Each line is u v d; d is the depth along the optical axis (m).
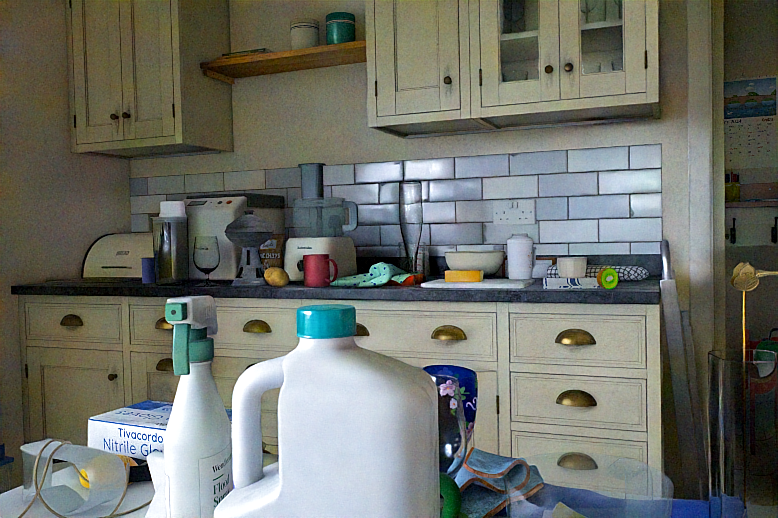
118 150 2.850
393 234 2.635
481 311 1.908
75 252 2.817
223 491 0.659
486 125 2.329
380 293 1.988
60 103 2.754
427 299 1.936
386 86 2.275
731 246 3.292
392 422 0.492
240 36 2.861
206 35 2.729
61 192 2.755
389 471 0.493
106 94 2.723
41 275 2.663
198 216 2.398
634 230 2.313
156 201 3.046
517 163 2.449
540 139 2.423
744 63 3.241
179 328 0.630
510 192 2.462
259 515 0.510
